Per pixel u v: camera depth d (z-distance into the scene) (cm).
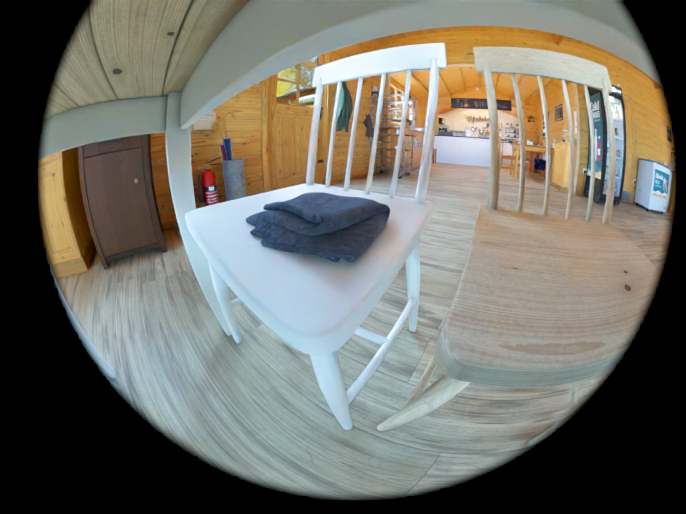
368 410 24.4
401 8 5.3
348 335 13.5
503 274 16.2
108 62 6.5
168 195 106.8
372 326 55.0
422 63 44.2
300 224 25.7
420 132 462.9
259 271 18.3
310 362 39.5
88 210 29.7
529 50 30.5
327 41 8.1
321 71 62.0
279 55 9.2
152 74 17.0
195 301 51.8
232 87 13.5
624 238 9.9
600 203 132.6
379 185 275.2
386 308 63.5
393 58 49.0
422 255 99.7
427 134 42.7
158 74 18.0
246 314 54.1
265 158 183.5
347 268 20.2
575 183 190.5
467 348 8.9
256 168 178.0
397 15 5.8
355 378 34.9
